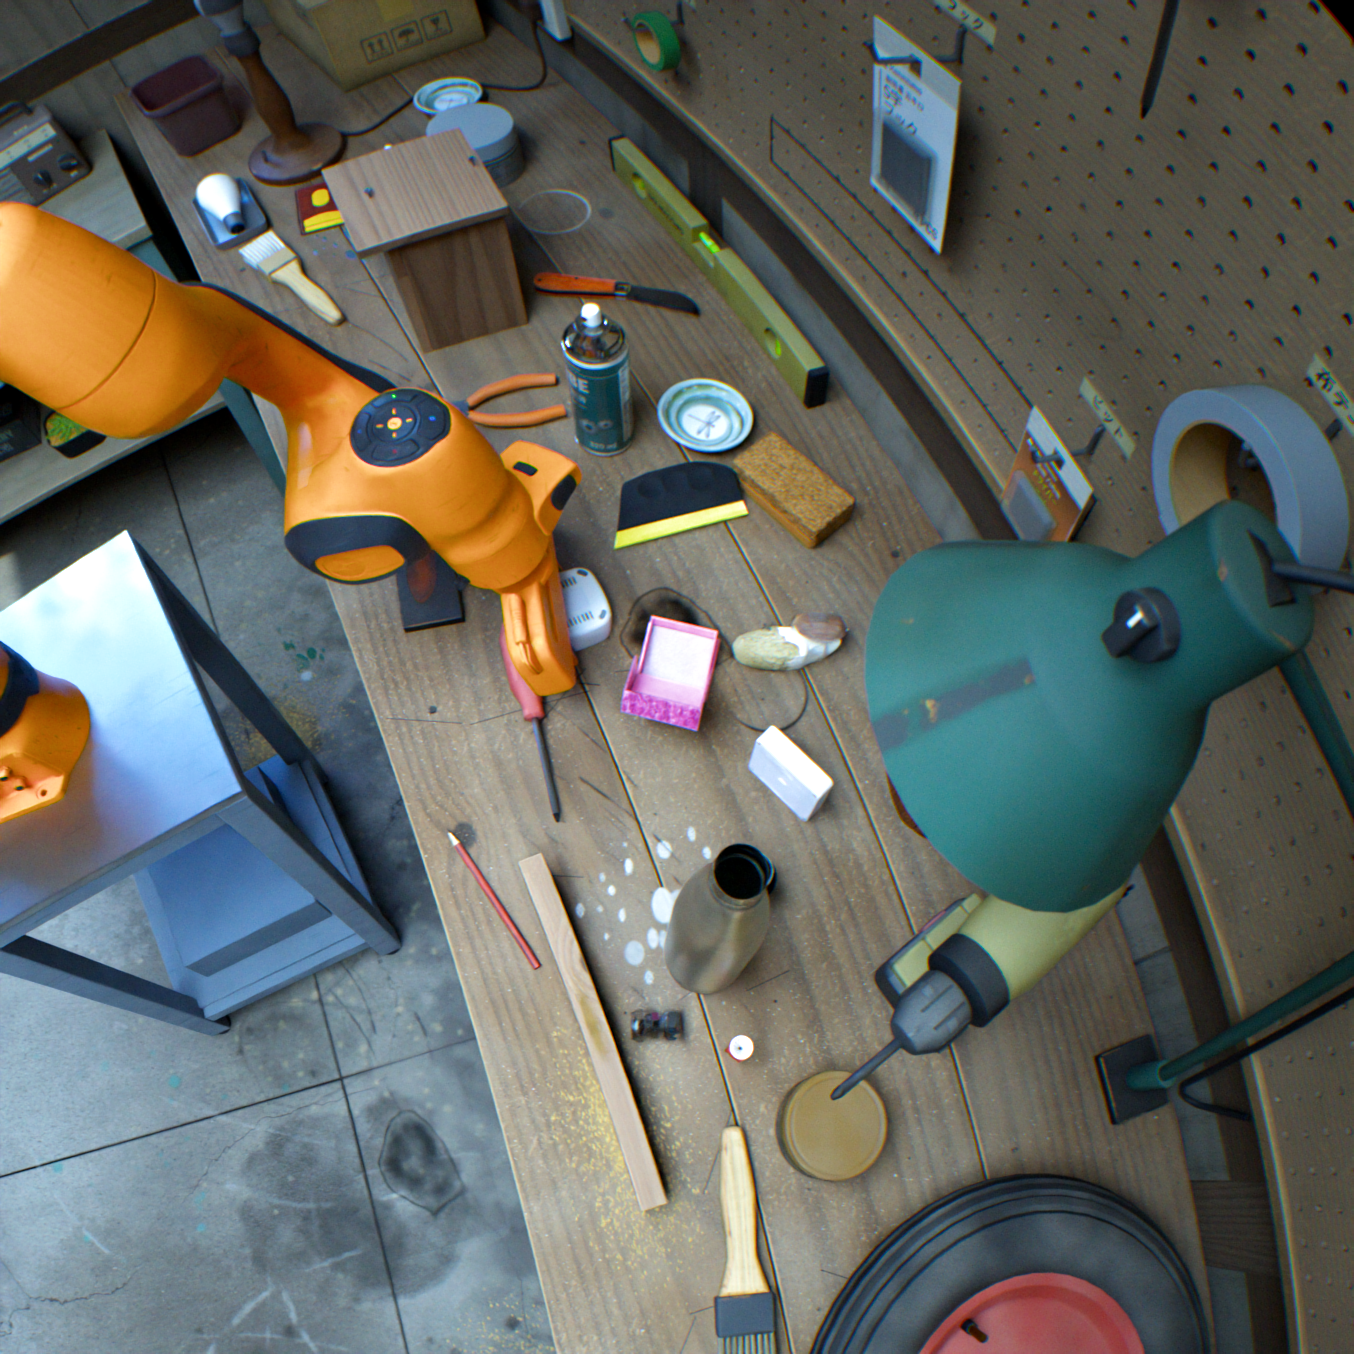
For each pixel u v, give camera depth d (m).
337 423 0.652
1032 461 0.395
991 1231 0.552
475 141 0.830
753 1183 0.696
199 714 1.001
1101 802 0.229
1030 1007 0.615
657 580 0.787
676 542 0.781
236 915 1.573
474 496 0.603
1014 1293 0.553
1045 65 0.210
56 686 1.026
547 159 0.867
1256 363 0.204
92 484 2.139
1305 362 0.171
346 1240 1.685
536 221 0.867
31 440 1.768
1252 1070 0.395
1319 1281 0.333
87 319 0.458
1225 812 0.377
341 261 0.970
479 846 0.837
